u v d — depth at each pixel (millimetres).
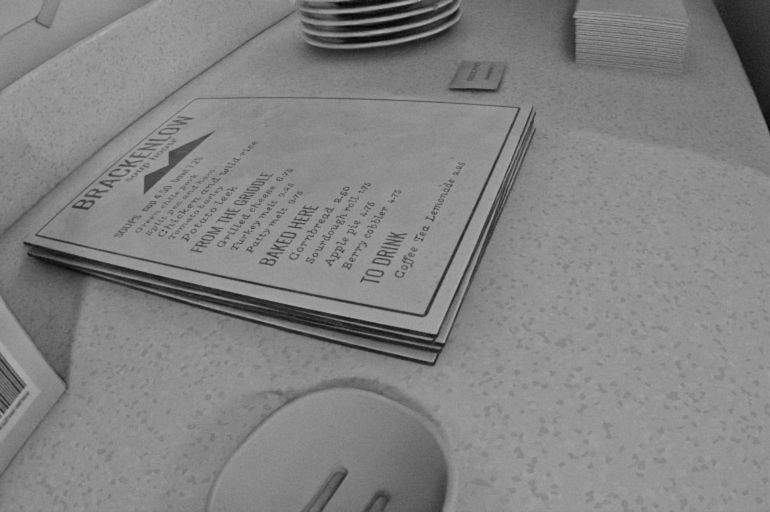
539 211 316
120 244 316
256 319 276
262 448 199
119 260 303
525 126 356
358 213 304
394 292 254
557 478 193
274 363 257
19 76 418
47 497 207
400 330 238
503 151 333
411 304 246
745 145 344
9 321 221
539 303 263
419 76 487
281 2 701
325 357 256
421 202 304
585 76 451
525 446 206
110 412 243
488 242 298
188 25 555
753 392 203
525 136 354
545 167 350
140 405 245
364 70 516
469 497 194
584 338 242
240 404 240
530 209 319
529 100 425
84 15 470
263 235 301
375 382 241
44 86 406
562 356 237
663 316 244
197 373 257
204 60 591
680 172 328
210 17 584
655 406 209
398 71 503
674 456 190
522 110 371
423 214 295
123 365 267
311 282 266
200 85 561
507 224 311
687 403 206
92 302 309
